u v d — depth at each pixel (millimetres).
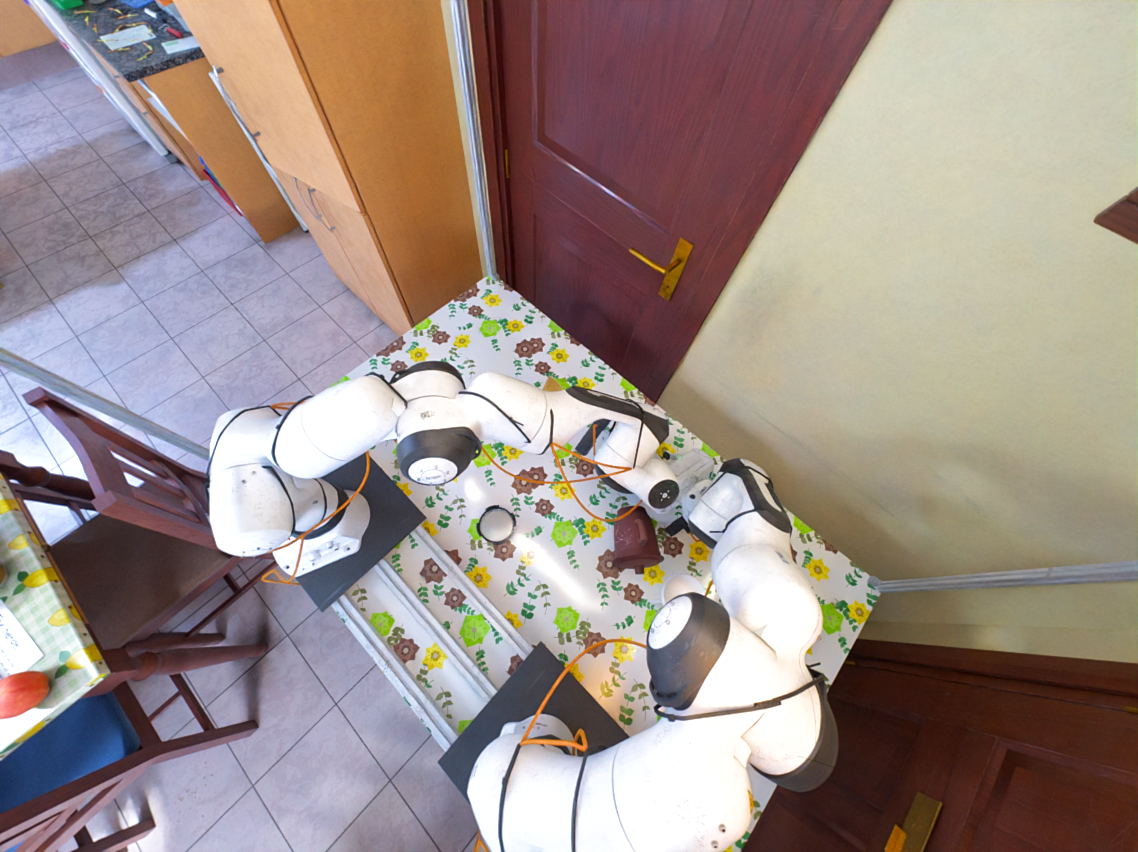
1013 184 562
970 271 654
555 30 905
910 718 1107
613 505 1071
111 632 1168
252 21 898
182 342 2109
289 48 901
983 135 552
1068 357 638
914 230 671
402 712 1516
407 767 1451
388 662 877
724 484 770
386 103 1115
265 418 661
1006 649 1021
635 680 910
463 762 805
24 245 2309
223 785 1403
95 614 1184
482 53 1048
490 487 1073
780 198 783
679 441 1158
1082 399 659
